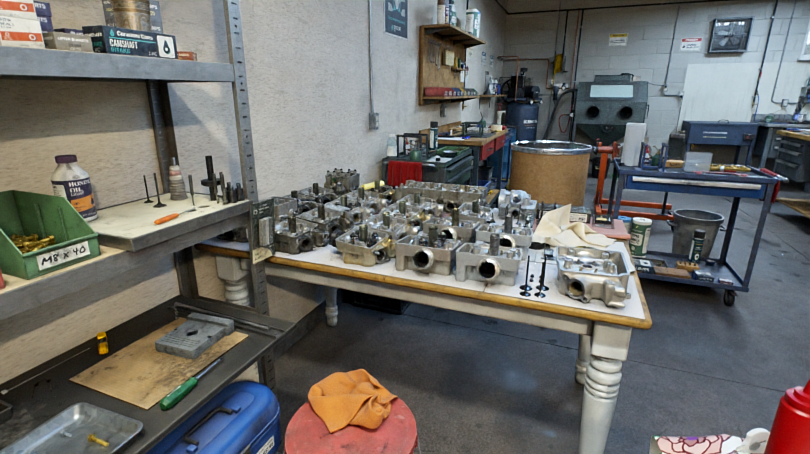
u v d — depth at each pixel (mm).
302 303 2326
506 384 1964
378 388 1165
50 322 1173
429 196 1941
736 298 2789
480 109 5960
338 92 2429
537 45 6910
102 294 1298
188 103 1507
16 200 1000
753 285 2977
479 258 1191
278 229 1502
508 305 1260
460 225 1560
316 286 2441
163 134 1422
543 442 1639
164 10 1383
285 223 1543
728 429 1704
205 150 1600
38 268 828
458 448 1611
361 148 2767
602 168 4412
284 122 2012
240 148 1274
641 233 3046
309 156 2233
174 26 1423
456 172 3105
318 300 2479
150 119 1380
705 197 5475
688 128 6008
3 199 983
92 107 1212
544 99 7085
